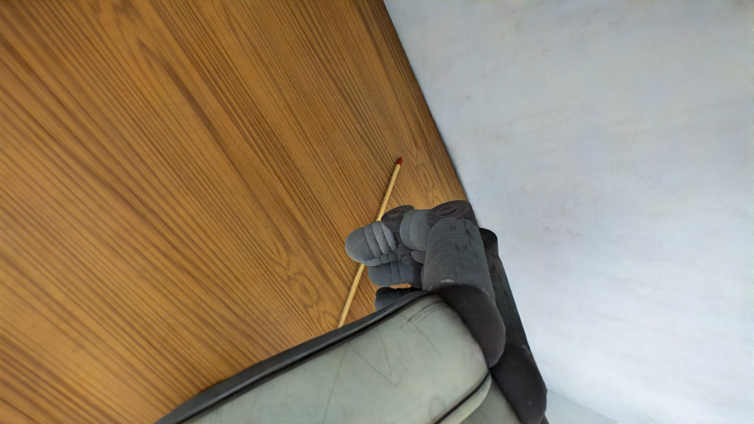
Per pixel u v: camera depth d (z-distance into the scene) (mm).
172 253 158
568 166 235
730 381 248
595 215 243
